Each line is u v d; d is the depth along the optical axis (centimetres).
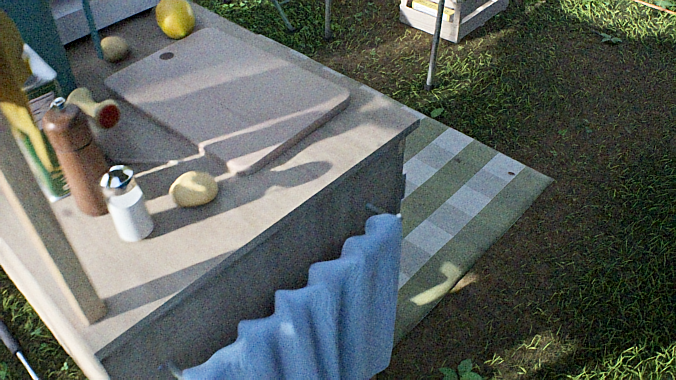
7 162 40.2
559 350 139.1
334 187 67.9
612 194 176.3
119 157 71.1
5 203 65.9
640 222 167.7
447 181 182.3
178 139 73.3
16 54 52.5
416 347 141.0
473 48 238.1
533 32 247.3
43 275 58.2
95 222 63.3
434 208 174.0
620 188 178.0
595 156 189.0
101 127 73.6
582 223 166.4
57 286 57.1
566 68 226.7
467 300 150.3
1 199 66.4
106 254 60.0
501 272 156.4
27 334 146.5
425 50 238.4
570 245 162.4
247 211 63.8
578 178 181.8
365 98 78.4
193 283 57.3
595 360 136.8
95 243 61.1
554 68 226.9
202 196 62.5
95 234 62.0
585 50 235.9
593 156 189.0
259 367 62.7
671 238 163.0
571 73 224.1
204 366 60.4
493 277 155.3
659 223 167.2
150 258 59.4
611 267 154.9
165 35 92.5
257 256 64.9
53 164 63.2
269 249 66.0
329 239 75.0
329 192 67.6
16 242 61.5
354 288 72.2
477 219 170.1
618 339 140.6
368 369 92.5
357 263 69.7
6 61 46.1
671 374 133.4
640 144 192.7
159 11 89.1
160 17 88.8
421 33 249.1
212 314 63.9
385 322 86.5
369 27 254.1
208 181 62.9
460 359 138.3
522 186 179.5
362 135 72.7
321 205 69.6
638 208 171.8
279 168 68.8
